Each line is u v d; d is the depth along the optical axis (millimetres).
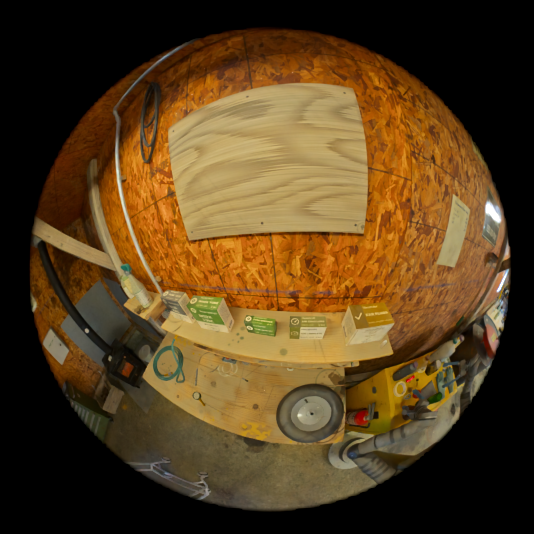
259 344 400
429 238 230
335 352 337
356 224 280
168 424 599
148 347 1369
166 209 356
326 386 536
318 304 464
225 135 210
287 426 361
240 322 483
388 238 284
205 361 783
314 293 439
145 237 445
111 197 340
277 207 300
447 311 341
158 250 470
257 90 126
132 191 321
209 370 724
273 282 443
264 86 121
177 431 557
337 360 313
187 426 670
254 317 420
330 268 376
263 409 505
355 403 673
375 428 267
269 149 225
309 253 364
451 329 421
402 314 421
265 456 459
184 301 448
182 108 149
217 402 532
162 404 829
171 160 249
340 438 262
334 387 557
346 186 239
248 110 167
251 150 230
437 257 245
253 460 405
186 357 796
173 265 498
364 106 104
